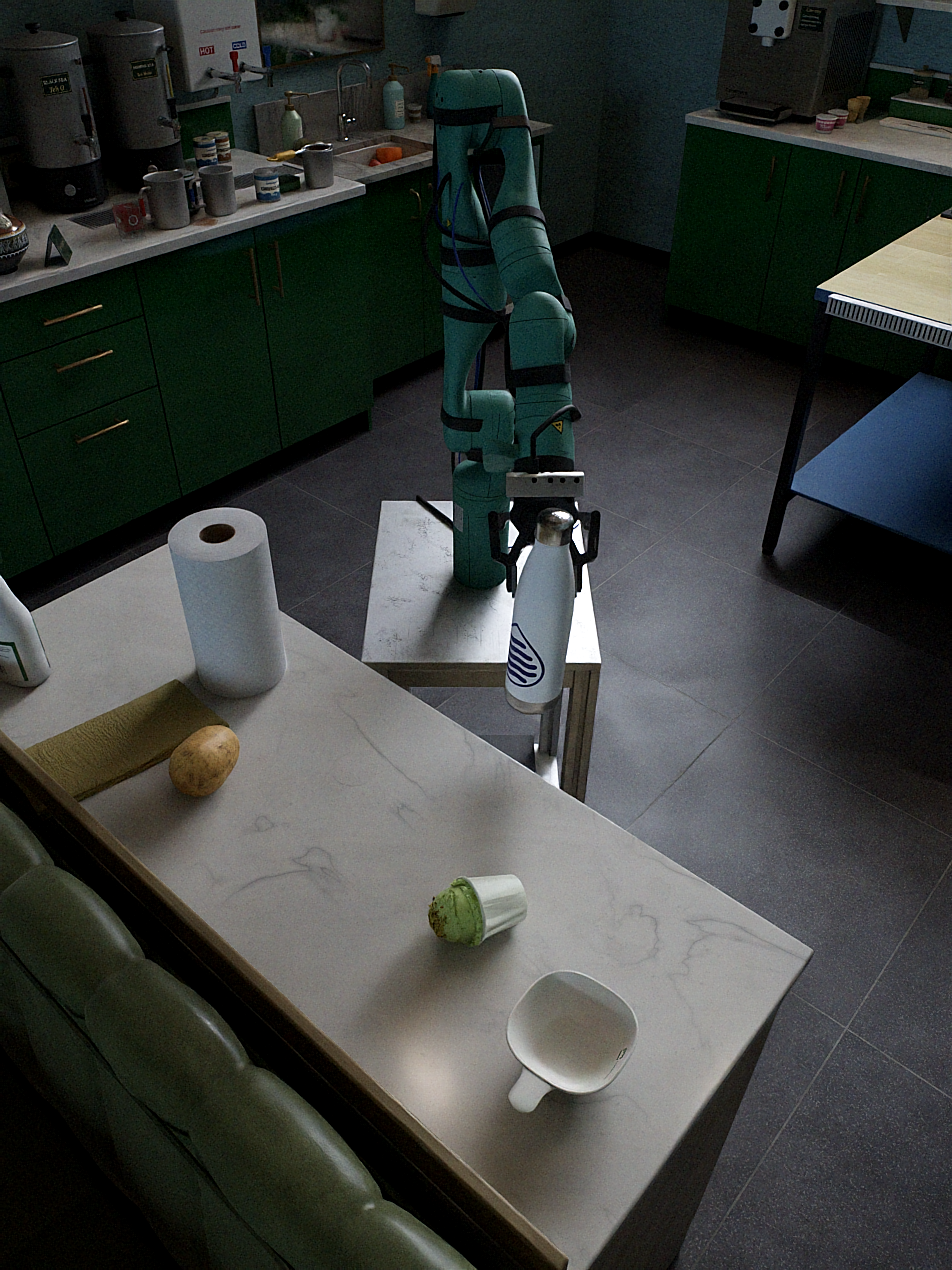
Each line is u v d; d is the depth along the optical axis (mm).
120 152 2960
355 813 1211
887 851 2226
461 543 1605
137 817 1202
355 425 3702
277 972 1044
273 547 3114
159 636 1465
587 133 4895
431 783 1250
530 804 1226
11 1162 1279
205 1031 912
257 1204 811
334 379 3420
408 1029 997
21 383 2574
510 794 1238
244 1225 827
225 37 3017
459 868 1150
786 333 4122
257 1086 876
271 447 3337
